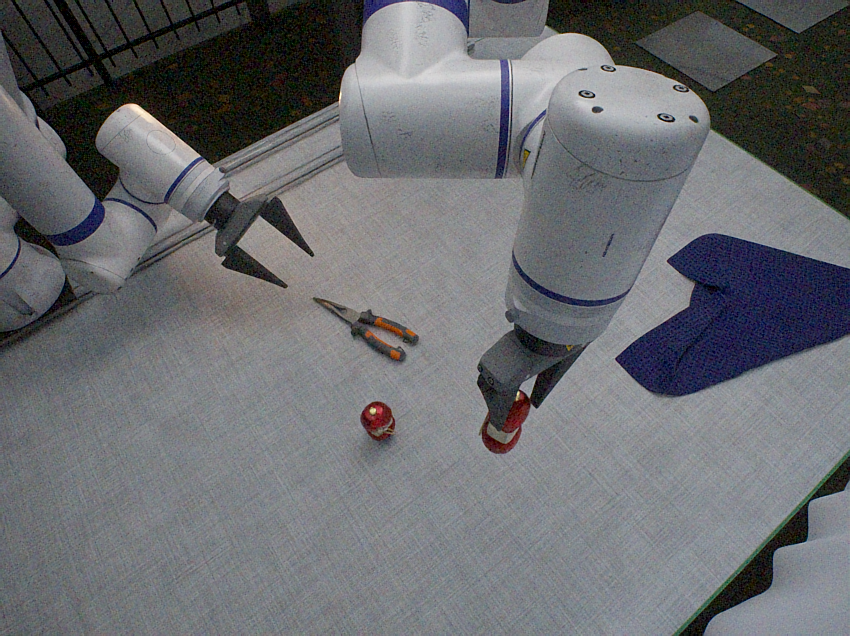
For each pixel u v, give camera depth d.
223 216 0.853
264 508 0.837
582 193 0.317
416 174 0.455
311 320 1.012
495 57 1.404
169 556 0.807
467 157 0.429
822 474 0.812
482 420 0.892
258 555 0.801
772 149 2.156
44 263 1.010
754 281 0.994
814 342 0.914
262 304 1.037
